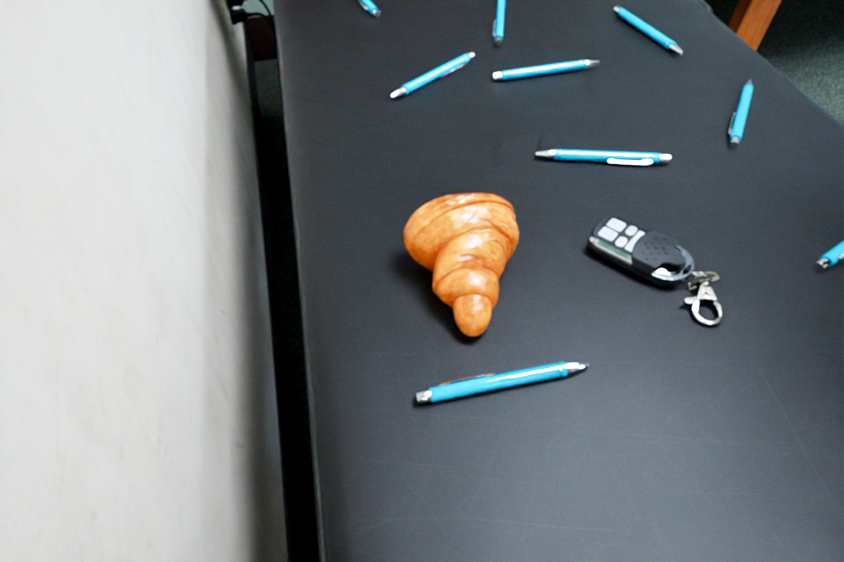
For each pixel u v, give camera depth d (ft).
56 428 0.920
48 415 0.903
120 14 1.716
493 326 1.632
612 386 1.503
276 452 3.096
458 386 1.469
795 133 2.177
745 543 1.257
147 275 1.497
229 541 1.831
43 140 1.061
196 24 3.129
